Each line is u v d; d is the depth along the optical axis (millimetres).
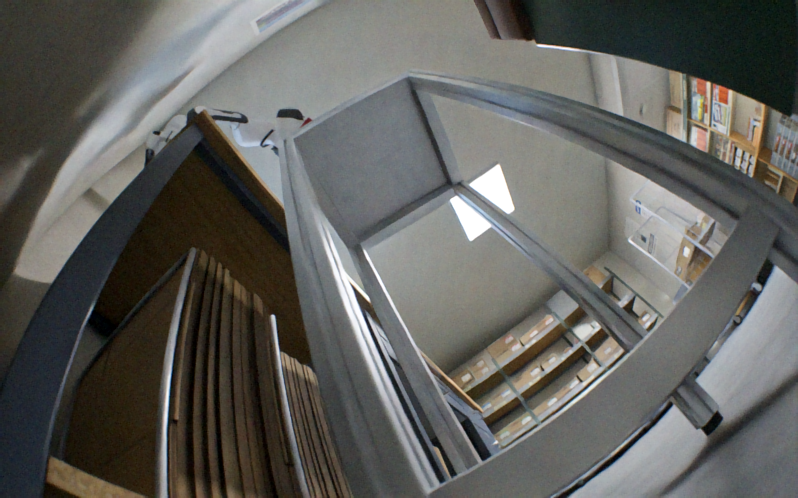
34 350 94
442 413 498
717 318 125
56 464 72
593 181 3536
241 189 671
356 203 889
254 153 2053
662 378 124
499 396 3527
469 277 3546
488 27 701
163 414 218
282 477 301
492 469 134
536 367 3531
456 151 2651
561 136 363
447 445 455
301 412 480
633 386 130
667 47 333
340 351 231
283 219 797
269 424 355
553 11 505
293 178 516
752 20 155
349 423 179
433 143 862
